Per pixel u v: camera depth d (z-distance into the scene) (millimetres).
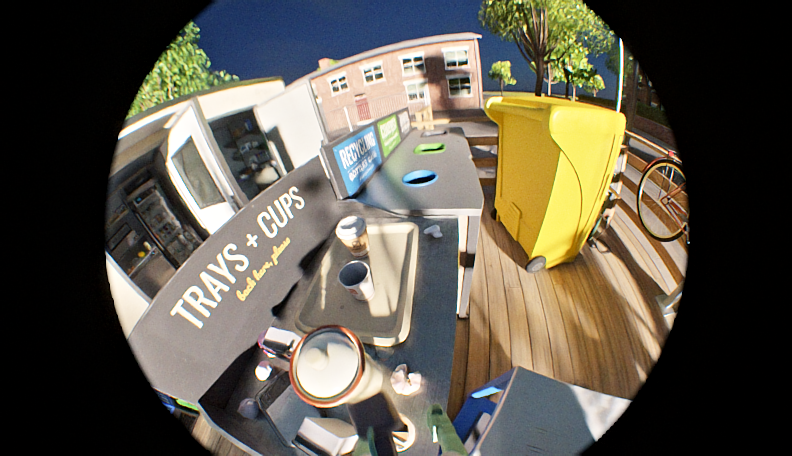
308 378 202
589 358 724
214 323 290
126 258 969
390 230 679
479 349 1044
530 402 233
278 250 497
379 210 748
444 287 463
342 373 208
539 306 1145
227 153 2748
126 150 518
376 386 276
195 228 2133
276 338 294
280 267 501
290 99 1611
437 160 1132
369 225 706
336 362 218
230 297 342
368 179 1035
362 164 960
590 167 793
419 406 262
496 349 1012
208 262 298
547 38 3876
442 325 386
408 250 586
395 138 1486
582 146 722
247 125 2388
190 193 1056
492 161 2136
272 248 476
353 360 227
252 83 1587
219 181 940
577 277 1203
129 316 522
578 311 997
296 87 1520
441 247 577
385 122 1261
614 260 1163
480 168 3163
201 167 1252
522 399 244
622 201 1413
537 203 1135
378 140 1153
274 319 461
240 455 500
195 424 565
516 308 1193
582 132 662
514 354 950
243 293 378
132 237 1104
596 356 708
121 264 885
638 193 924
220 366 275
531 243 1263
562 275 1269
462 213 692
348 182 838
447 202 733
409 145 1550
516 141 1212
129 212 1135
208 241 301
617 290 959
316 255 659
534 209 1186
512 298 1264
